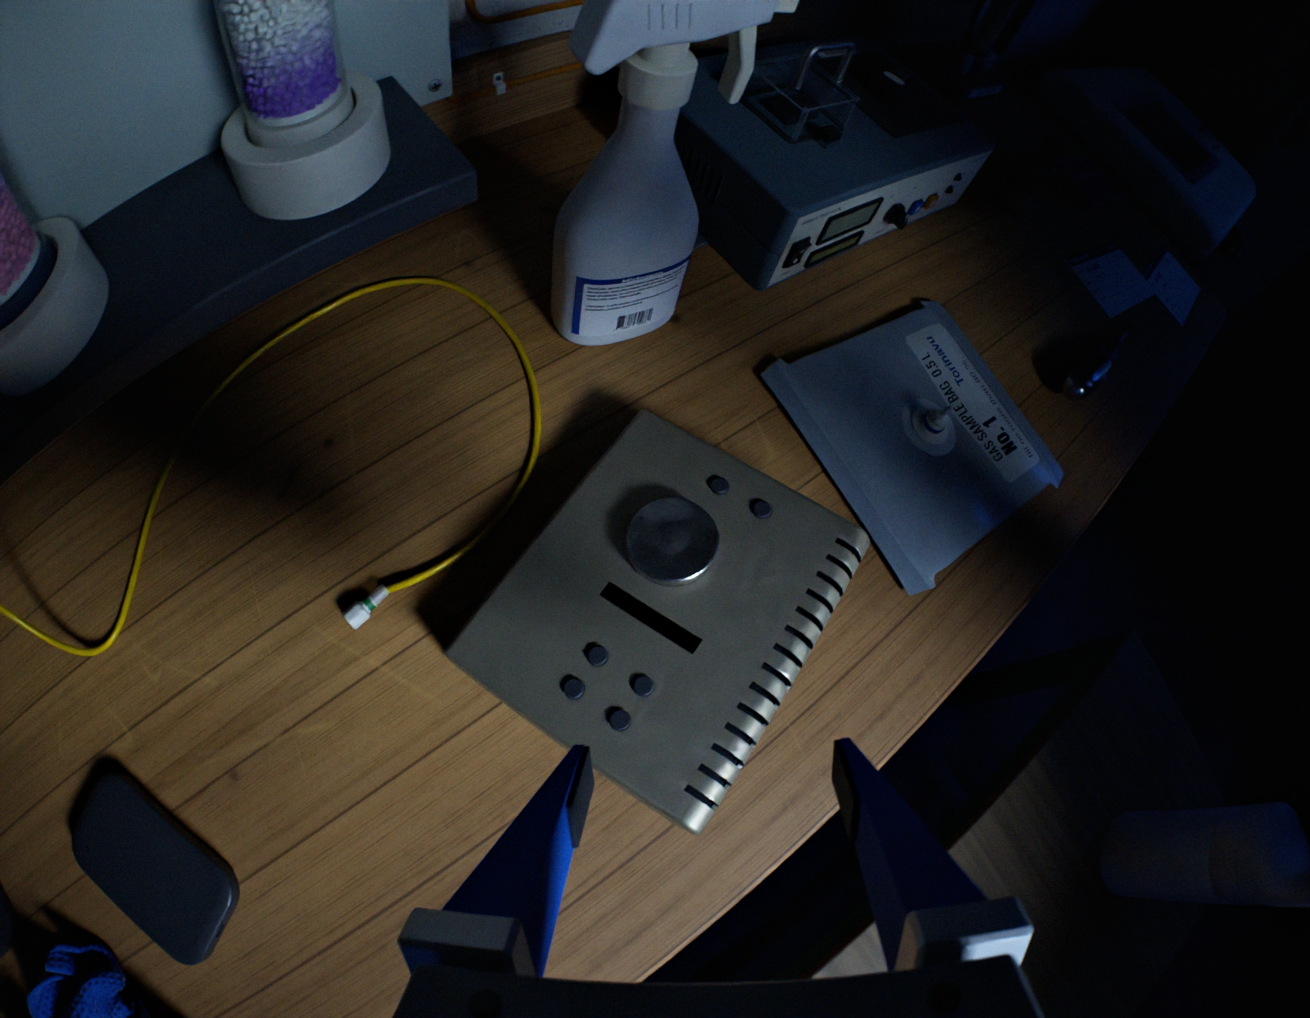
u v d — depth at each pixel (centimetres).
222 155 22.2
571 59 41.9
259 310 34.8
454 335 36.8
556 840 15.7
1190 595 157.1
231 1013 21.5
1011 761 57.5
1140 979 48.0
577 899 27.6
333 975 23.8
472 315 37.5
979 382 42.8
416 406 34.7
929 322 43.8
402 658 29.9
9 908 18.5
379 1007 23.7
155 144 19.6
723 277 42.5
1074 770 54.9
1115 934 49.5
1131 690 59.5
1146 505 164.6
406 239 38.7
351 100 20.5
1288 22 59.2
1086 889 50.7
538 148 44.0
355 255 37.5
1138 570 155.0
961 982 9.3
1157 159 66.9
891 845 14.1
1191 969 116.3
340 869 25.7
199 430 31.4
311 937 24.2
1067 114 70.6
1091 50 98.0
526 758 29.6
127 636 26.7
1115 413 47.1
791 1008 9.3
